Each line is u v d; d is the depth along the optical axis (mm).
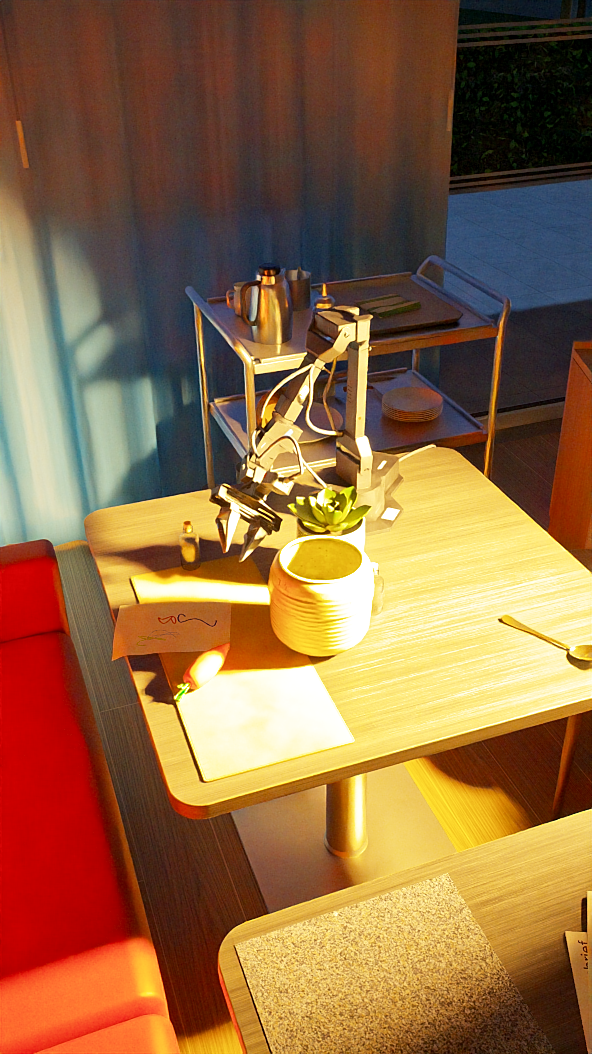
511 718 1536
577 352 2844
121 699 2702
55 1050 1405
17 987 1486
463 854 1313
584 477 2803
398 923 1224
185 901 2137
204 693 1594
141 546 1986
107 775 1891
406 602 1805
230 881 2179
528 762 2473
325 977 1163
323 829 2286
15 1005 1463
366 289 3050
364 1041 1097
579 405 2829
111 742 2559
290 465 2751
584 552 2452
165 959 2019
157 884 2176
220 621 1759
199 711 1557
